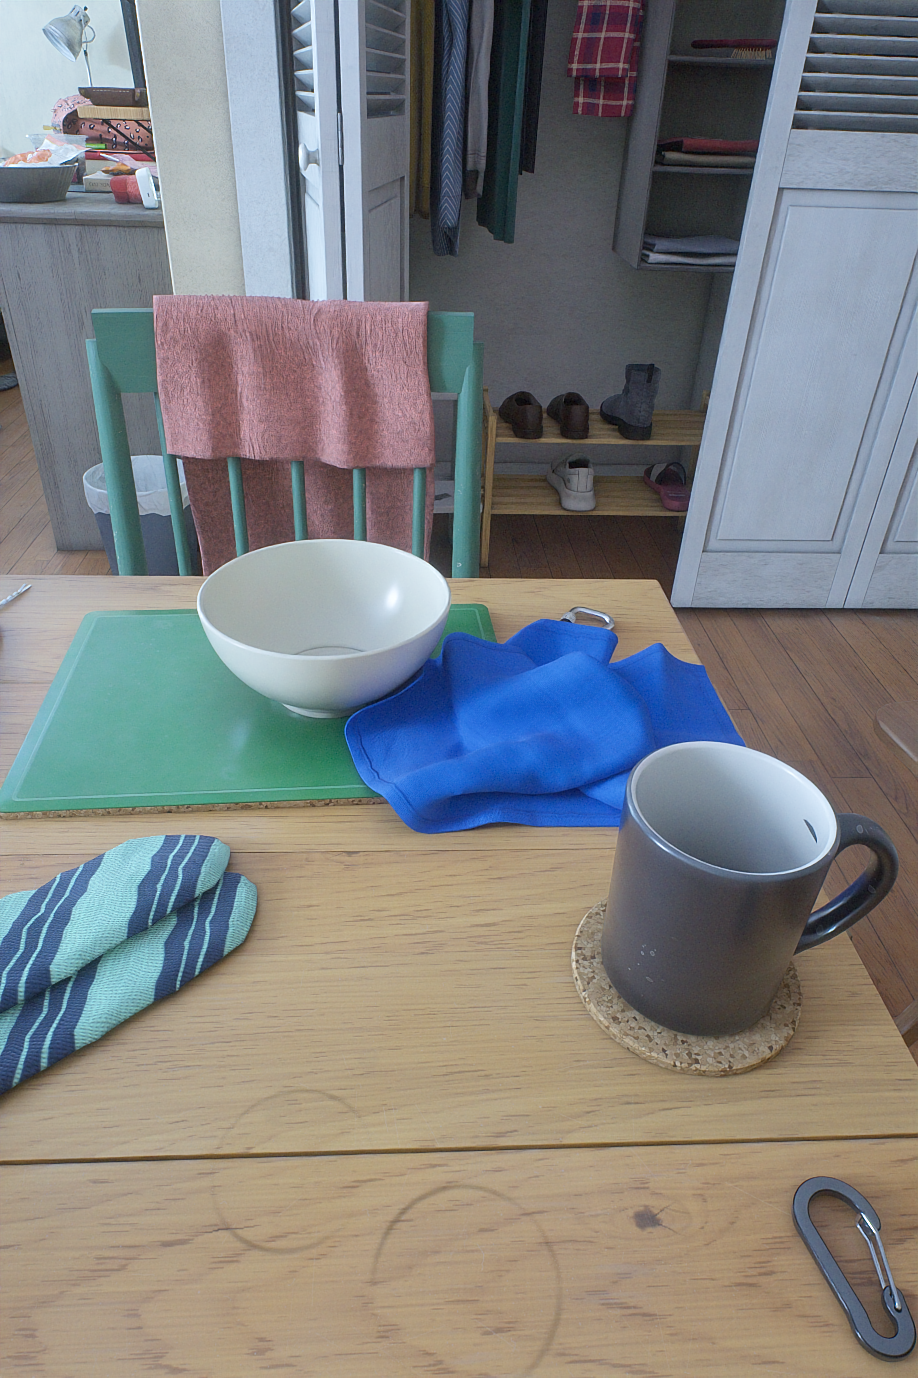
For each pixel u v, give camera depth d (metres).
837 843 0.324
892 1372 0.275
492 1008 0.379
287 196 1.648
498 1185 0.318
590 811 0.483
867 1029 0.376
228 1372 0.269
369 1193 0.314
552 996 0.385
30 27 3.582
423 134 1.818
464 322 0.889
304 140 1.499
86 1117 0.333
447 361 0.910
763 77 2.072
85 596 0.667
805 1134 0.337
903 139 1.668
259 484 0.998
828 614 2.239
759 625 2.180
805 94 1.619
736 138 2.175
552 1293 0.290
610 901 0.371
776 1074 0.358
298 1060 0.356
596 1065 0.358
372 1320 0.282
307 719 0.537
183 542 0.968
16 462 2.929
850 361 1.898
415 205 1.912
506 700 0.507
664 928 0.336
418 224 2.381
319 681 0.478
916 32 1.591
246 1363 0.271
